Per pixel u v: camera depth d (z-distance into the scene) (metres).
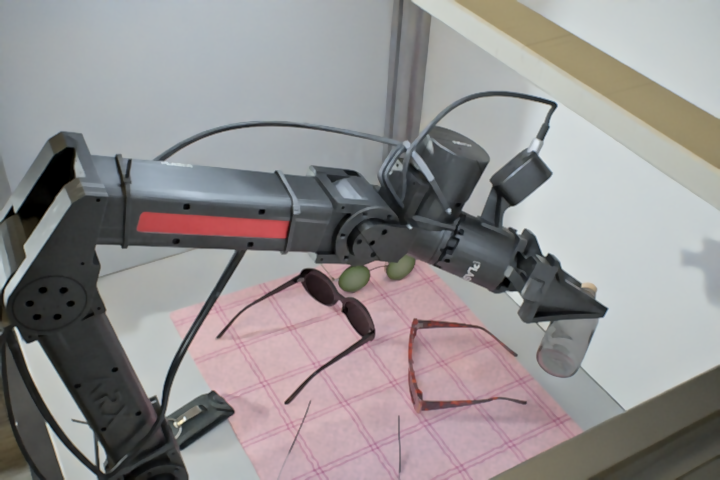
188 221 0.585
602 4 0.840
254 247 0.627
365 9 1.107
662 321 0.893
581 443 0.234
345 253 0.669
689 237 0.826
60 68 0.940
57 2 0.896
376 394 0.988
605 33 0.848
